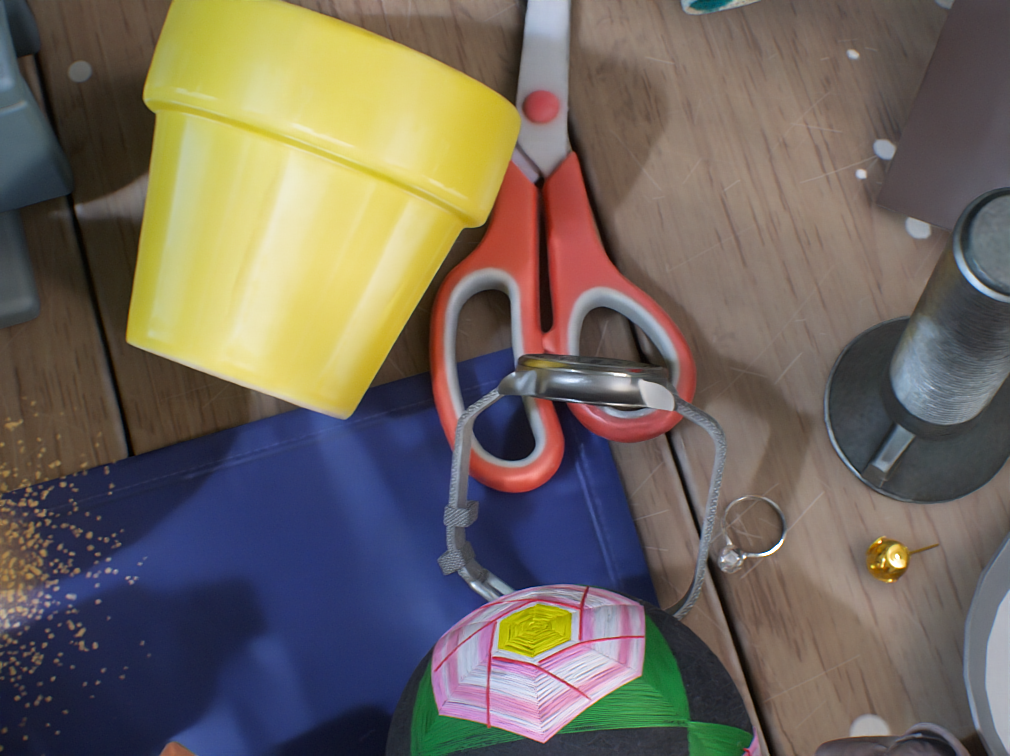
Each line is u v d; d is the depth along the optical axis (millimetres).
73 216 628
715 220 616
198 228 535
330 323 539
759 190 618
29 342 609
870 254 611
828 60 631
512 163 610
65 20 641
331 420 597
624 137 625
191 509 589
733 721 494
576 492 588
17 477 596
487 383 599
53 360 607
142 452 597
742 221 615
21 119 556
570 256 599
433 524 586
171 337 540
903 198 606
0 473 596
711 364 602
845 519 587
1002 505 587
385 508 588
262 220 529
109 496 591
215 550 585
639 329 607
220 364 536
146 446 598
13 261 602
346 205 530
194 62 532
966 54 601
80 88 634
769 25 635
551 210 604
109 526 588
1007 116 593
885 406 574
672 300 608
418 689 500
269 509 589
